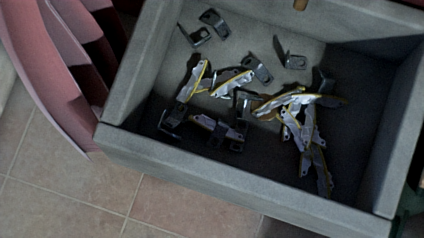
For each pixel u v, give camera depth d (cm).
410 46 137.5
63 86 127.5
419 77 127.1
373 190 128.8
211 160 124.7
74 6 119.5
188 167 124.3
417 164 186.4
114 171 186.5
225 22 149.2
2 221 184.3
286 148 147.1
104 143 125.2
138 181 186.1
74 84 128.3
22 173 186.5
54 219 184.4
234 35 151.4
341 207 123.1
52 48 114.3
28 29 108.5
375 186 128.3
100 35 135.0
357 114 148.4
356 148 147.1
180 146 147.2
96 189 185.7
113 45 161.5
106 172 186.5
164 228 184.0
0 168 186.7
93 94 159.7
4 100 188.0
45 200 185.2
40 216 184.5
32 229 183.9
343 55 150.6
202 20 150.8
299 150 147.1
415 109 126.1
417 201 163.2
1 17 103.6
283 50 150.8
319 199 123.3
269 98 148.9
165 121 145.0
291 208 123.5
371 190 130.7
